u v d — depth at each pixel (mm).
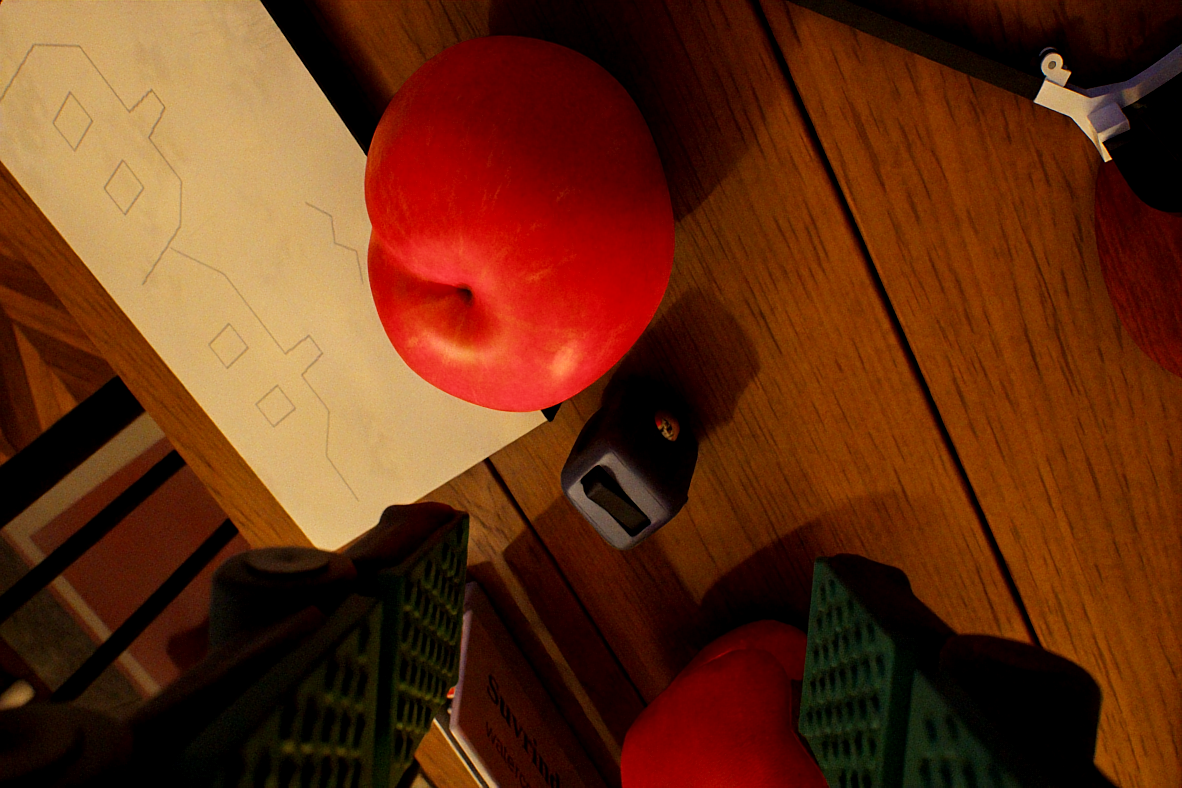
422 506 119
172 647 2056
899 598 103
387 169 181
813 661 118
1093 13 181
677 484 245
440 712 382
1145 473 226
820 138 213
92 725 54
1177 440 219
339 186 258
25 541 2054
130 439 1690
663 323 256
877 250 222
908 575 269
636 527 252
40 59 275
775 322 242
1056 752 68
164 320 316
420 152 175
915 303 225
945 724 74
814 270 231
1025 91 186
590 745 374
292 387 309
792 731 257
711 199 231
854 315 233
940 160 206
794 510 273
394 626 93
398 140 179
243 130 260
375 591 93
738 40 209
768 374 252
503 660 334
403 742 96
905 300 226
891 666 90
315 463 326
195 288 302
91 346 1595
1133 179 158
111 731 53
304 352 298
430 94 177
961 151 203
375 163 185
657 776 267
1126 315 197
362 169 252
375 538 106
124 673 2218
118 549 1917
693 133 224
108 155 285
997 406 231
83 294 344
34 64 277
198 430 362
